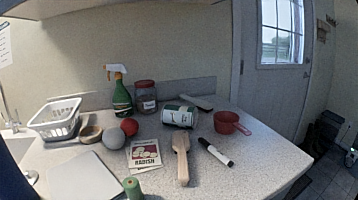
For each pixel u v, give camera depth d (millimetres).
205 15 707
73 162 336
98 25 582
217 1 621
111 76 678
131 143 446
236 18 742
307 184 996
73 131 497
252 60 886
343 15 956
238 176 317
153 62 717
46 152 379
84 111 669
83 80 641
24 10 278
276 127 1210
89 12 547
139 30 646
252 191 270
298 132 1442
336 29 1166
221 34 767
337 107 1384
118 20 602
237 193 272
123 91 590
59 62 575
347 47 1069
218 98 785
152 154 399
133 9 604
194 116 515
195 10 684
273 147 395
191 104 727
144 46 679
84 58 611
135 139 478
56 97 603
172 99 788
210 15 714
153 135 499
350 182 708
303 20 920
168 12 654
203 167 357
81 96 642
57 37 533
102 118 617
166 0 608
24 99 553
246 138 454
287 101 1145
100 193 259
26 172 249
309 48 1054
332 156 1196
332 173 972
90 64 629
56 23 508
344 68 1197
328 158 1196
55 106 570
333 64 1352
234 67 841
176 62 750
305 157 325
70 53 581
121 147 438
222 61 823
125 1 554
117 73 568
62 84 611
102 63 646
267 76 971
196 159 386
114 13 585
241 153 392
